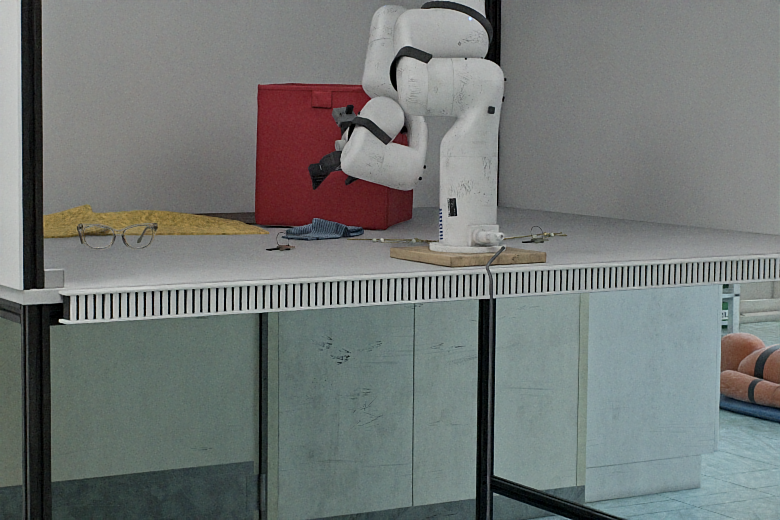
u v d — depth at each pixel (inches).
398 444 184.19
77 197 152.37
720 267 121.11
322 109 140.72
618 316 200.98
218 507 174.61
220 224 140.95
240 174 160.06
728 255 122.79
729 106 144.49
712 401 208.93
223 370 173.68
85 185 152.65
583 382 195.30
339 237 132.97
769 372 260.28
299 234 136.26
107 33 152.50
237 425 174.94
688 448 207.72
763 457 227.09
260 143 142.18
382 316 181.93
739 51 143.23
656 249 126.33
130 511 170.00
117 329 167.82
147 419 170.12
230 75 158.74
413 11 116.89
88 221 136.47
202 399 172.82
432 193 170.62
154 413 170.43
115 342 167.83
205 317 172.24
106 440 168.21
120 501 169.40
